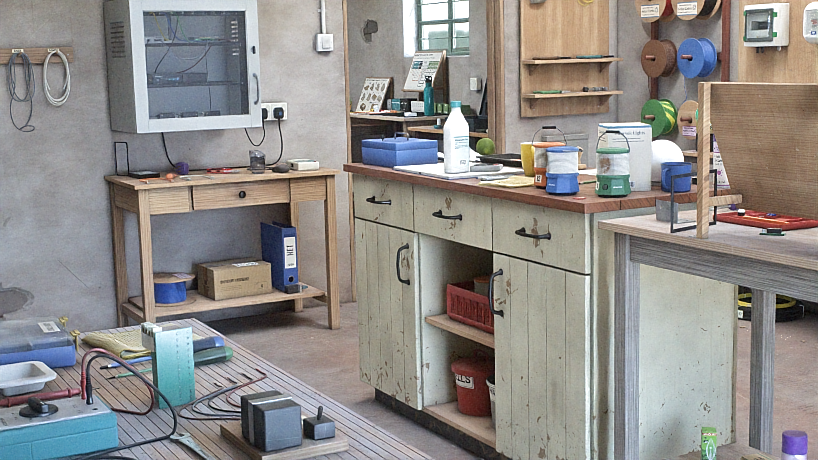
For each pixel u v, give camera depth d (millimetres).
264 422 1224
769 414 3330
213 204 5366
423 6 9309
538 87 6711
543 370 3388
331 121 6167
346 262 6310
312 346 5405
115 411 1429
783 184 2635
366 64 9956
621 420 3092
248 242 6030
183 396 1450
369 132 9509
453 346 4133
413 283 4049
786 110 2516
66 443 1264
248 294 5687
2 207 5431
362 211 4354
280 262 5770
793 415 4223
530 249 3390
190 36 5747
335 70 6144
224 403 1451
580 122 6934
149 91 5683
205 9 5312
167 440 1315
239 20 5522
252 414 1247
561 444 3342
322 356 5221
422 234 4018
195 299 5611
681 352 3349
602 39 6884
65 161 5542
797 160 2560
